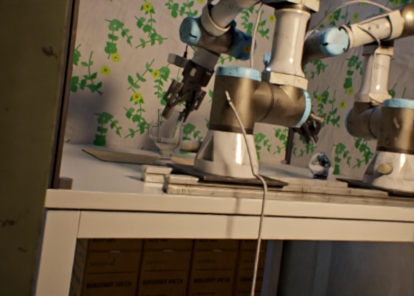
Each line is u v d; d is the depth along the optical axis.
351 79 1.806
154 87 1.799
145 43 1.769
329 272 2.241
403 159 1.093
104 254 2.061
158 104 1.811
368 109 1.207
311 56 1.133
